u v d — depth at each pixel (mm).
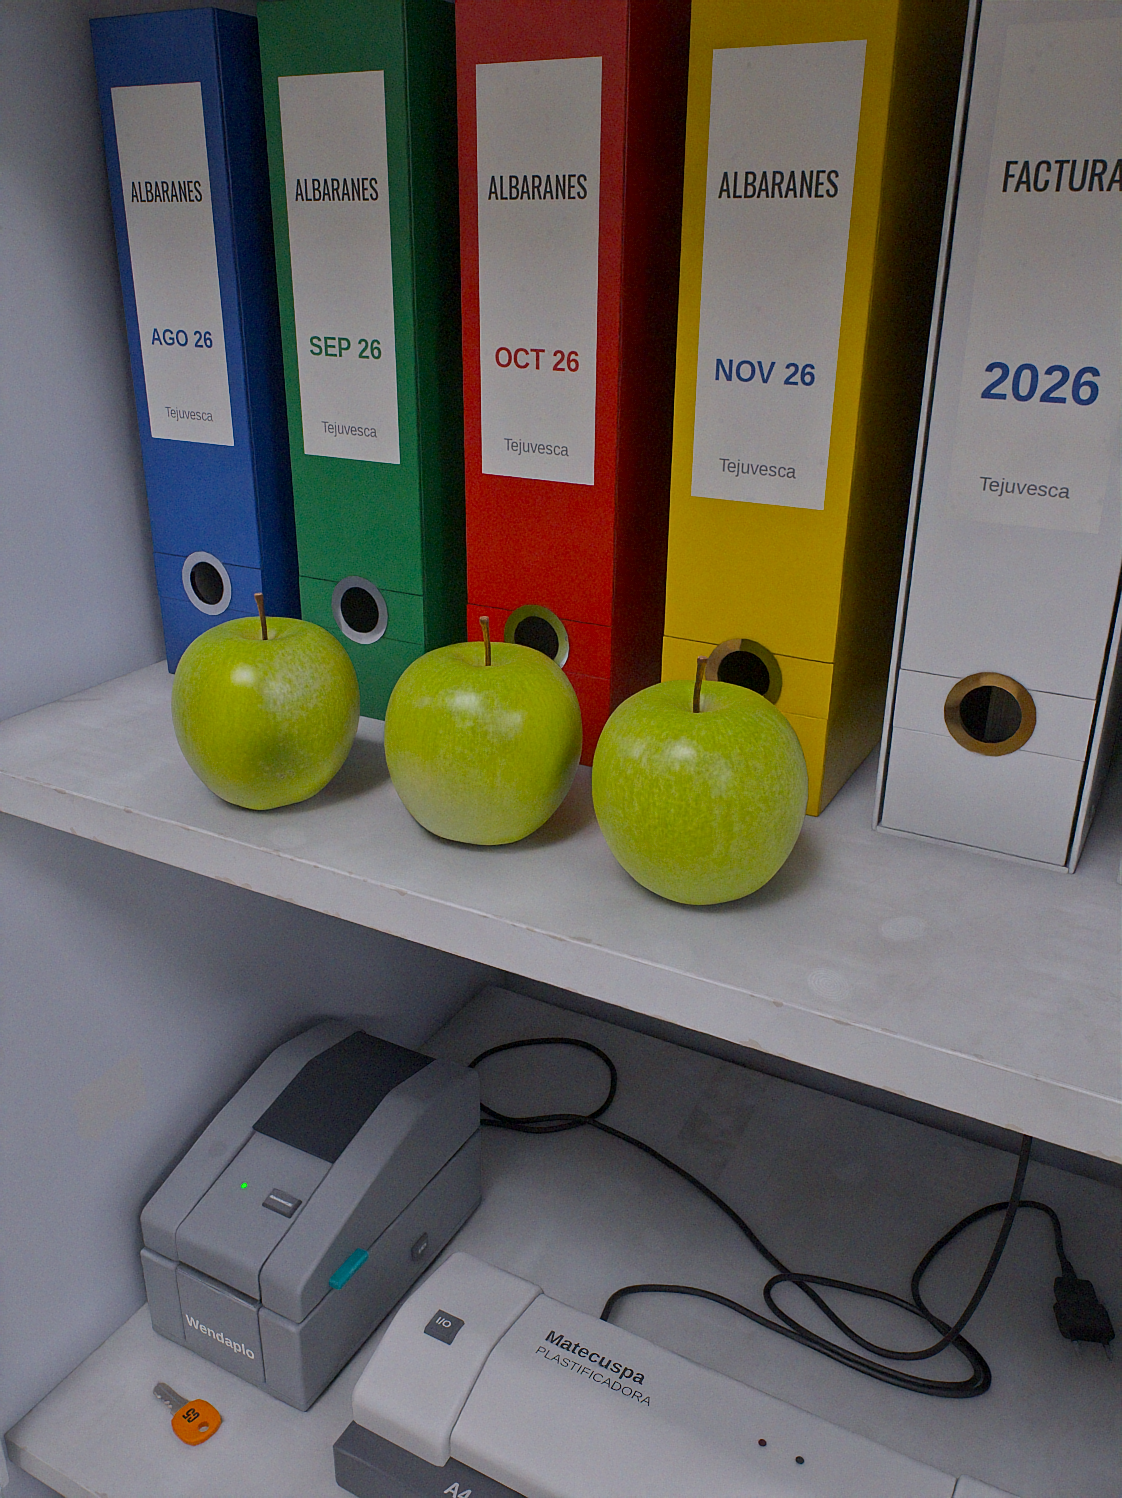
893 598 568
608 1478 629
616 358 497
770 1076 1029
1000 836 487
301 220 546
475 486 549
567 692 479
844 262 442
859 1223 876
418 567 580
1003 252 416
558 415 517
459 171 502
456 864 482
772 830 425
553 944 436
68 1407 735
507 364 521
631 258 490
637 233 490
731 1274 832
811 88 428
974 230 419
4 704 621
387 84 504
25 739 598
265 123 539
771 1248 854
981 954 425
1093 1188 910
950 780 489
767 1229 870
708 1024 415
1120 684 509
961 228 420
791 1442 639
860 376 453
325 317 557
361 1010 970
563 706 472
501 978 1177
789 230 447
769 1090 1012
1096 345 412
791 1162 933
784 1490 611
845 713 530
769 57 431
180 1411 727
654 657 590
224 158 555
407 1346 693
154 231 587
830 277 446
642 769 421
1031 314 419
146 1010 755
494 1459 647
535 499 537
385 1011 1002
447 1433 658
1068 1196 902
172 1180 764
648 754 420
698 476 496
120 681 676
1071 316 413
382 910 473
